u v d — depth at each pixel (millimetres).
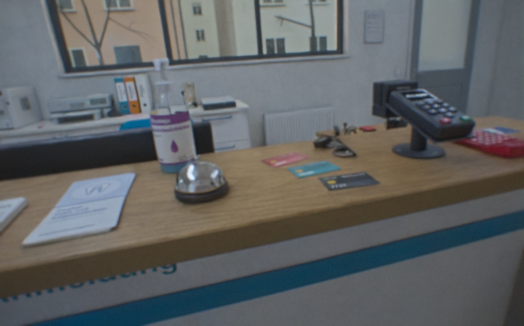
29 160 621
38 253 343
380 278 713
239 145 2684
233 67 2997
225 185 468
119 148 660
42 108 2674
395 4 3229
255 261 605
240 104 2732
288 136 3265
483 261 798
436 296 790
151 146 677
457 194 460
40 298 514
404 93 586
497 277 837
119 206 434
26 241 360
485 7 3527
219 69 2968
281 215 394
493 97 3894
